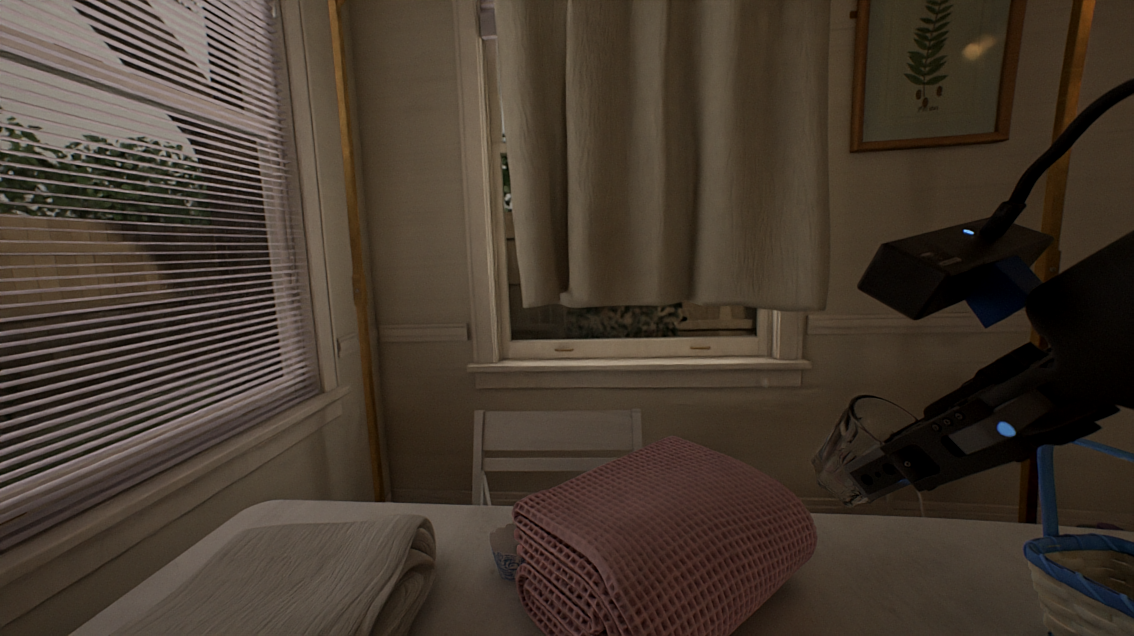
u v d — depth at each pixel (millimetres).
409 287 1865
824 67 1239
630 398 1823
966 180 1595
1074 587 492
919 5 1534
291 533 721
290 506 893
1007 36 1516
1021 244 239
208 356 1116
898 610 596
